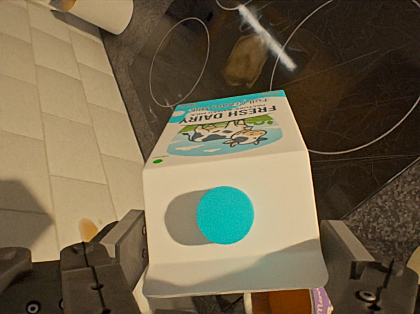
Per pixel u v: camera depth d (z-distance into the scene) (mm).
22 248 100
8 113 595
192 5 721
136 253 125
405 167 378
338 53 461
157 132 721
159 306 517
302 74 495
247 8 602
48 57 785
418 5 401
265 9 571
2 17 781
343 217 415
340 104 445
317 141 458
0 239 440
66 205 538
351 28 455
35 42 794
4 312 91
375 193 396
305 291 360
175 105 695
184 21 730
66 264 91
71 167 599
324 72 471
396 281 87
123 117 807
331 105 454
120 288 71
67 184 568
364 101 424
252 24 586
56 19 932
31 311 93
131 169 696
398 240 374
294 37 518
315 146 459
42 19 886
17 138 569
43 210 507
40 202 513
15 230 460
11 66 684
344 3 470
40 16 890
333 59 465
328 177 437
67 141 637
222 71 616
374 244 390
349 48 452
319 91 470
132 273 121
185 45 711
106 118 763
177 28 744
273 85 529
